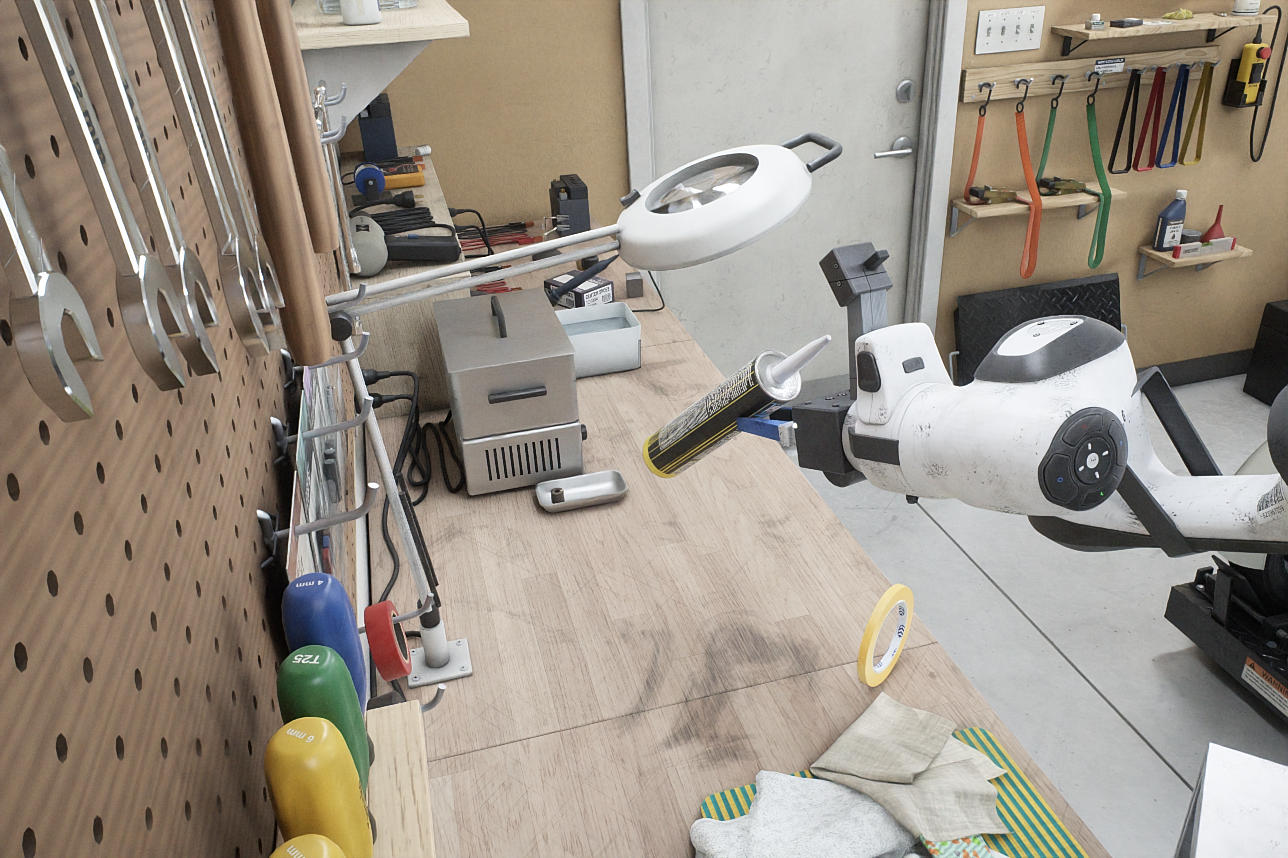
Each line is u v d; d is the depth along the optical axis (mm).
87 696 230
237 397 476
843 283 766
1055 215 3117
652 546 1295
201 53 364
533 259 2330
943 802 875
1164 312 3414
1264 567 2057
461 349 1375
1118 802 1991
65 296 175
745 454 1496
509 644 1137
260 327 350
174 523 328
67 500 239
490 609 1195
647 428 1582
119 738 248
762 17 2648
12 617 199
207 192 329
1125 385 694
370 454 1546
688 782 950
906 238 3069
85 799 220
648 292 2121
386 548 1318
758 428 891
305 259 517
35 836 193
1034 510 655
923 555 2748
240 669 386
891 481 748
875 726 993
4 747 187
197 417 386
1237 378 3613
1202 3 2924
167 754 281
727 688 1059
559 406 1380
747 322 3050
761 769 960
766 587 1209
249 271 358
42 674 208
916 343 759
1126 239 3232
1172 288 3376
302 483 540
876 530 2863
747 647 1115
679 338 1895
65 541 233
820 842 820
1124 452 649
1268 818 1025
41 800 198
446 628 1167
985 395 684
